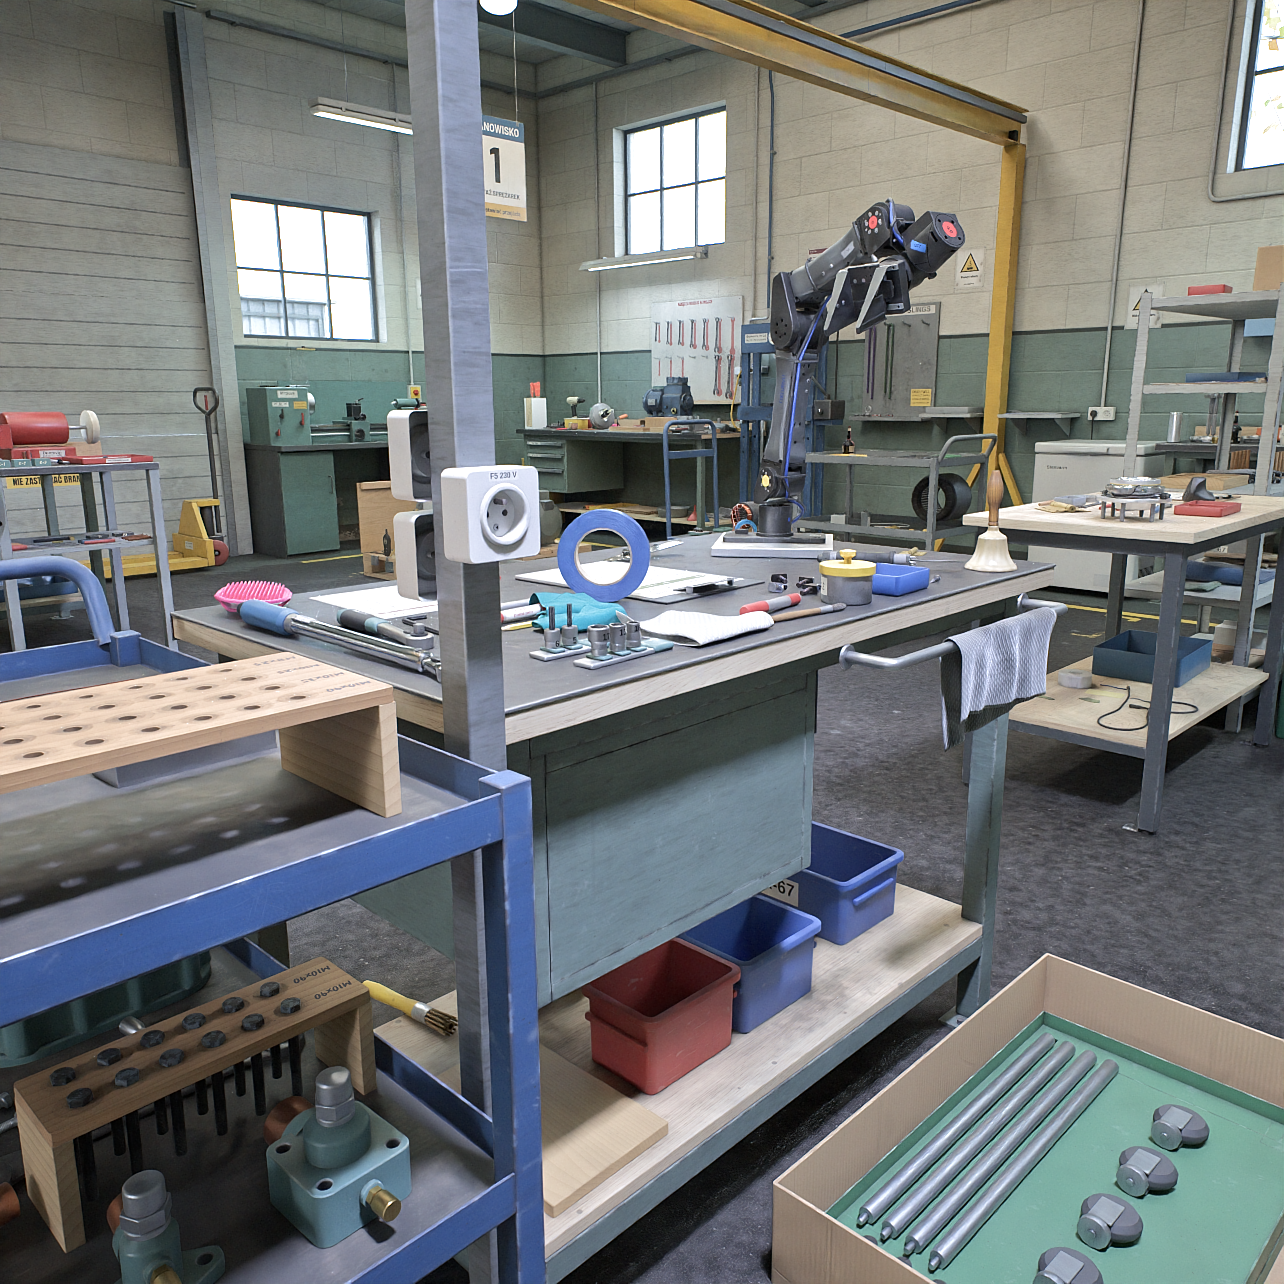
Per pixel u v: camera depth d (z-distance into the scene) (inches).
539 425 355.76
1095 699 124.18
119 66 275.60
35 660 50.90
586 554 77.03
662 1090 58.12
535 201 373.91
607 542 332.86
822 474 299.63
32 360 267.59
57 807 34.75
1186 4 228.37
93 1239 34.16
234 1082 41.70
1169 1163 59.85
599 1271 56.23
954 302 274.35
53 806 34.84
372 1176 34.41
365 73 322.64
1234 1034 67.80
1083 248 250.33
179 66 284.68
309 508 304.82
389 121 285.11
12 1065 42.91
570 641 47.13
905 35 272.24
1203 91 228.62
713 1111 56.41
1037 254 257.87
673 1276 55.88
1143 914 93.95
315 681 33.67
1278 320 132.23
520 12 307.27
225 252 300.98
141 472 287.80
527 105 365.63
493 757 36.86
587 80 346.40
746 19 177.40
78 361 274.91
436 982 83.67
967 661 56.62
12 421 181.61
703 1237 58.40
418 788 36.10
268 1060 43.03
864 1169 60.72
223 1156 37.70
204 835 32.40
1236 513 116.56
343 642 47.51
